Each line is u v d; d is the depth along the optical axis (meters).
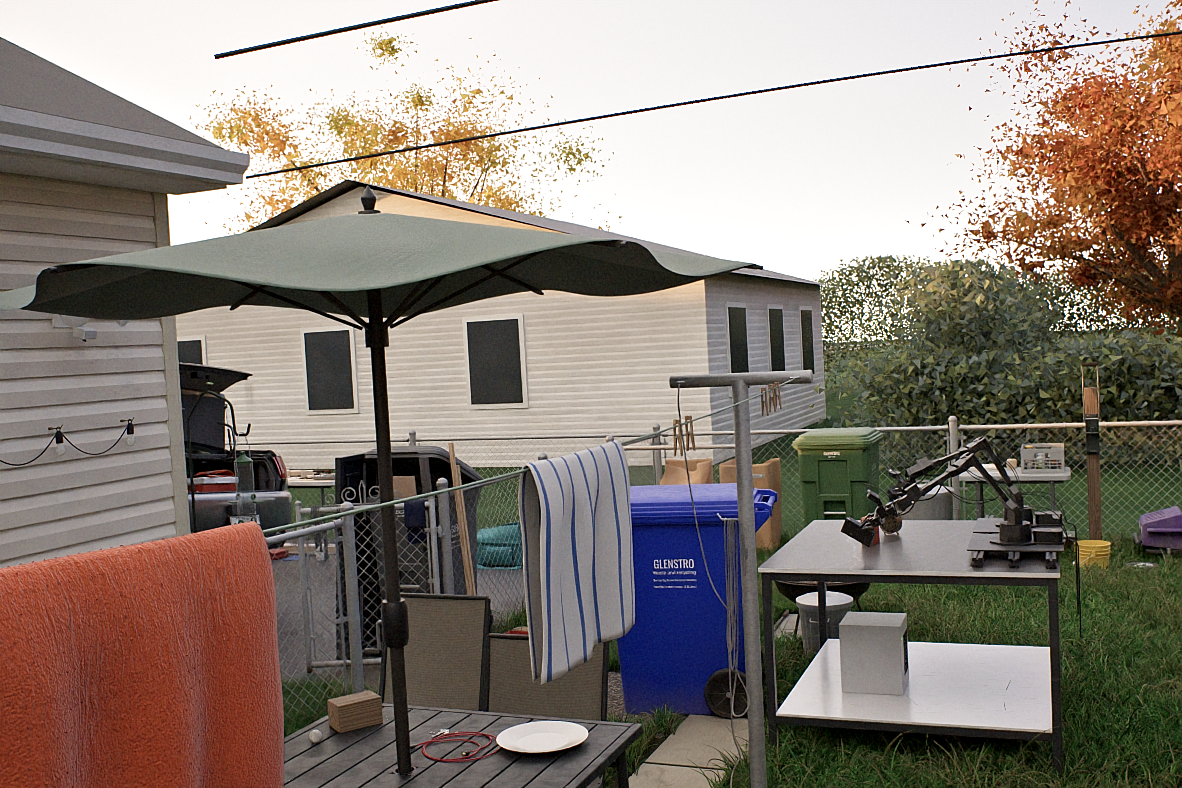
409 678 4.326
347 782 3.011
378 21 5.021
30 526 4.437
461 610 4.291
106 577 0.893
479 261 2.221
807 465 8.955
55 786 0.807
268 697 1.048
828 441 8.847
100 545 4.753
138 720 0.907
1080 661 5.799
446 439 11.115
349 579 5.856
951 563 4.728
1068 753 4.694
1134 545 8.726
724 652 5.560
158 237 5.106
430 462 7.344
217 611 0.998
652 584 5.602
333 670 6.764
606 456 1.879
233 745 1.013
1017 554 4.633
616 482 1.889
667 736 5.338
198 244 2.355
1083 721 5.085
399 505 6.693
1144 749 4.645
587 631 1.744
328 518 1.188
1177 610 6.836
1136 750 4.567
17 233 4.425
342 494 6.690
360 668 5.883
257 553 1.057
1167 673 5.606
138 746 0.907
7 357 4.359
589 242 2.276
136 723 0.906
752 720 3.360
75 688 0.849
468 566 6.876
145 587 0.924
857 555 5.011
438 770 3.067
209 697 0.994
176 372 5.184
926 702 4.906
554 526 1.640
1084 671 5.695
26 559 4.411
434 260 2.321
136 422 4.956
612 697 5.971
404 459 7.336
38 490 4.464
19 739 0.787
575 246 2.543
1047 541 4.776
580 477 1.763
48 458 4.515
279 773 1.066
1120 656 5.869
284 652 7.241
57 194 4.597
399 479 6.971
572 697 3.822
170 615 0.940
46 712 0.806
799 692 5.148
